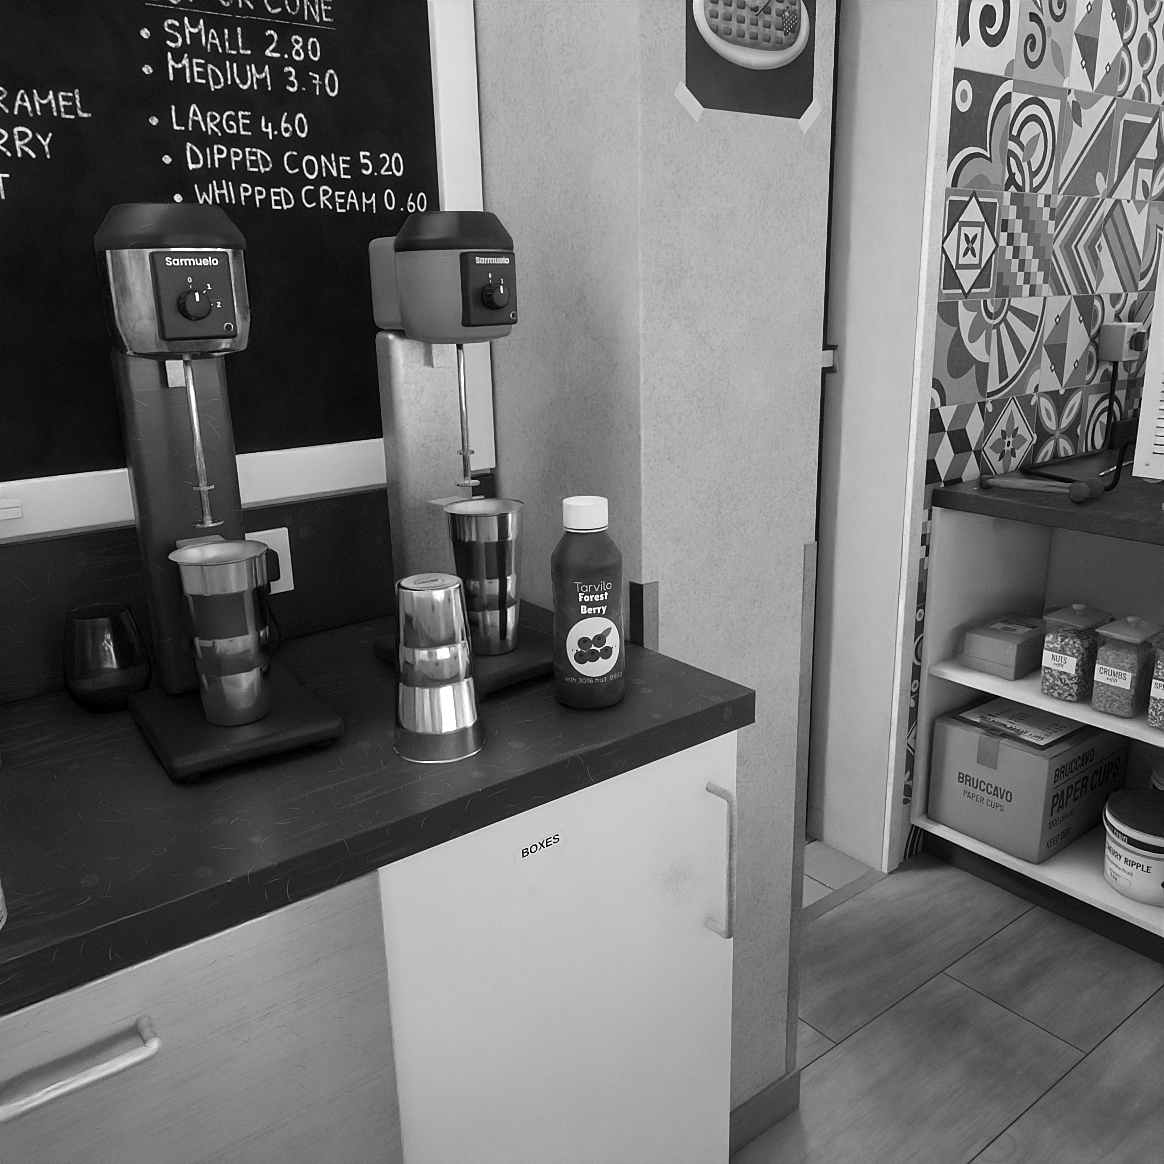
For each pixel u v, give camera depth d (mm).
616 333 1234
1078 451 2601
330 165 1272
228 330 918
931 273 2062
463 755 998
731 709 1131
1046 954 2130
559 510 1398
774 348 1342
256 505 1316
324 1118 909
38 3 1053
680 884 1178
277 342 1277
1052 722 2328
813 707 2516
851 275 2192
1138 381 2723
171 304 889
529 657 1183
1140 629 2022
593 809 1066
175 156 1162
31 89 1065
